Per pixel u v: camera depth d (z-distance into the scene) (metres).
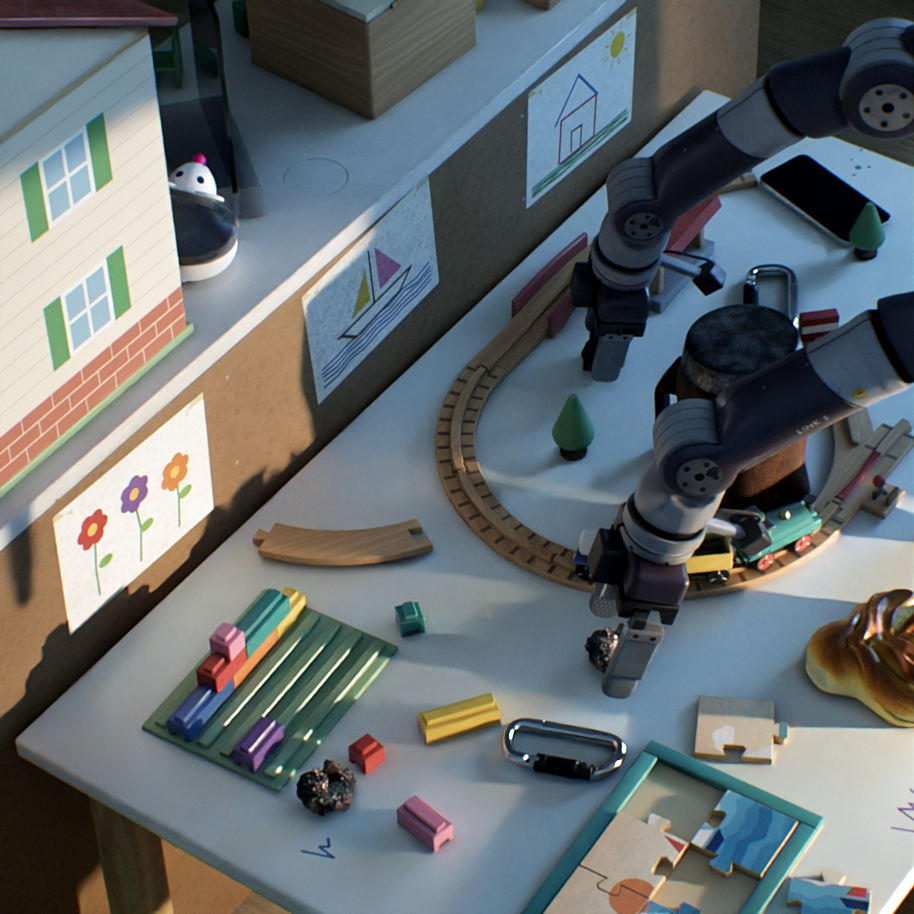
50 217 2.309
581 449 2.745
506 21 2.916
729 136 2.551
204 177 2.561
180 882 2.903
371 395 2.840
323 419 2.775
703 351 2.591
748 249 2.973
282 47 2.823
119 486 2.508
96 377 2.457
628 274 2.684
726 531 2.285
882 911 2.325
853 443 2.727
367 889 2.359
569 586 2.610
